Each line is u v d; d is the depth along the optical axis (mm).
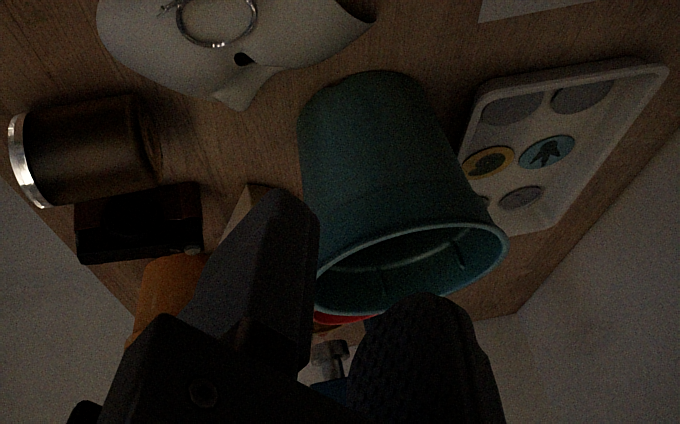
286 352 89
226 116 481
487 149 604
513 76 501
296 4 336
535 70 511
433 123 457
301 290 103
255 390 73
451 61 478
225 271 117
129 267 685
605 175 728
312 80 464
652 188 727
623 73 490
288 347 90
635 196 764
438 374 126
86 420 82
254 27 344
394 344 145
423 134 437
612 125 581
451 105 531
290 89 468
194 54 357
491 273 971
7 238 1329
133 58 377
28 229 1339
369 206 396
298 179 590
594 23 472
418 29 438
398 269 526
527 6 438
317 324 906
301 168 482
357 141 431
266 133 512
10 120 435
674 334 736
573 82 487
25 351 1205
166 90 440
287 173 576
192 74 375
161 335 69
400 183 403
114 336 1220
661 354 770
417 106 458
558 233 871
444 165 426
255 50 357
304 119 481
